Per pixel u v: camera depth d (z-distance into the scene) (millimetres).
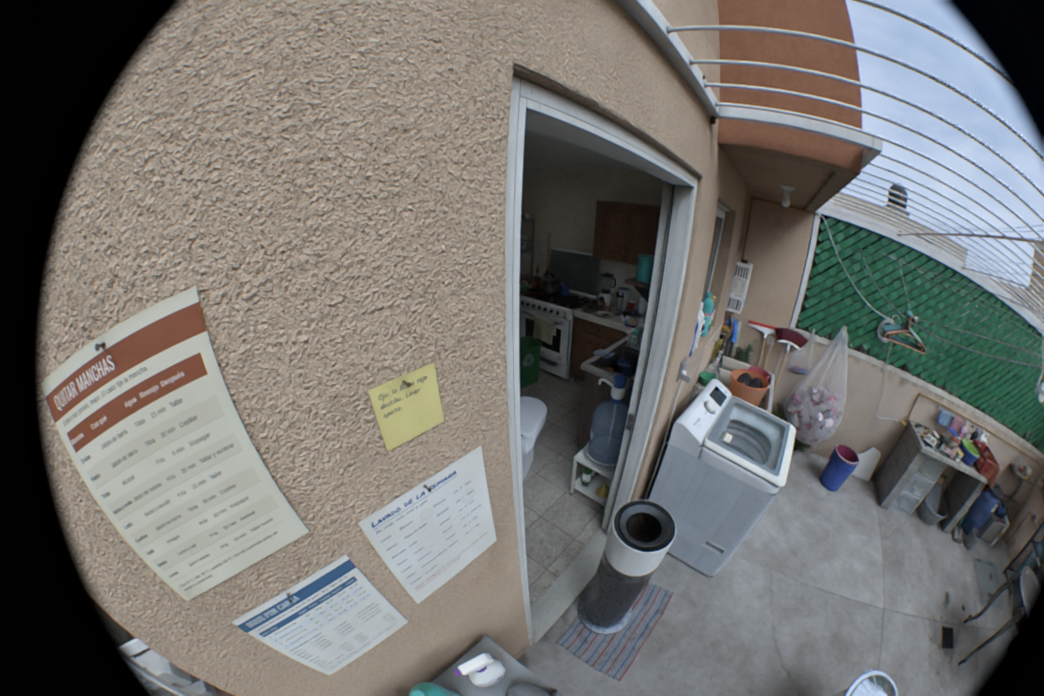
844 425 2350
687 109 684
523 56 267
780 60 663
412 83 197
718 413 1626
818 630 1076
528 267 4291
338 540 284
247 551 177
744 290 2312
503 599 735
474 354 395
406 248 272
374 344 277
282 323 194
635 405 1478
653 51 460
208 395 143
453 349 364
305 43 100
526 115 366
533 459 2583
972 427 1196
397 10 137
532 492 2264
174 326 107
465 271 341
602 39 344
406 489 362
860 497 2000
